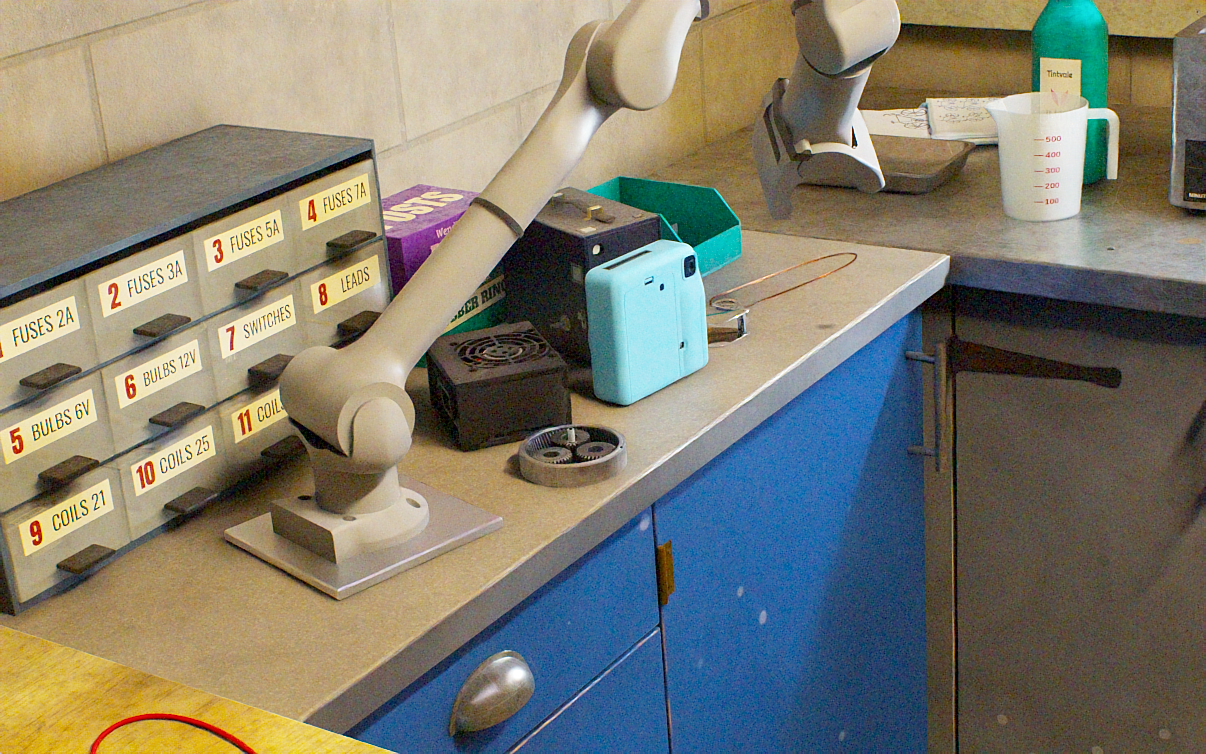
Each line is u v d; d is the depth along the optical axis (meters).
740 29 2.604
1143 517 2.108
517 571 1.477
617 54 1.509
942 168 2.271
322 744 1.183
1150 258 2.014
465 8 2.104
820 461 1.948
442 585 1.453
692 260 1.767
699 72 2.533
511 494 1.593
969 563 2.254
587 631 1.626
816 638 2.003
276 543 1.519
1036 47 2.237
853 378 1.984
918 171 2.366
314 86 1.923
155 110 1.752
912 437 2.132
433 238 1.873
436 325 1.502
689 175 2.431
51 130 1.656
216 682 1.343
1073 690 2.237
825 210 2.252
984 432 2.181
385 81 2.012
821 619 2.007
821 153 1.759
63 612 1.457
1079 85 2.222
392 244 1.846
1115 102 2.608
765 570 1.883
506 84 2.187
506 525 1.540
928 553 2.281
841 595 2.039
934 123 2.516
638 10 1.520
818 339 1.868
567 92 1.536
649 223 1.831
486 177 2.182
